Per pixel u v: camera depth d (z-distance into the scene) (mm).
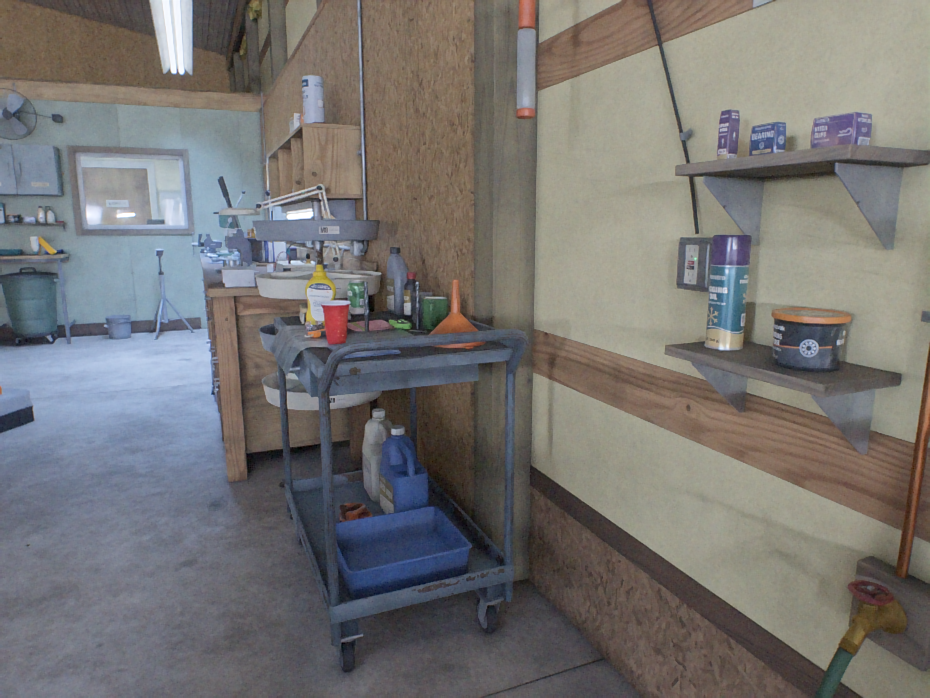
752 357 1049
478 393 2050
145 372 5158
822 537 1082
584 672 1685
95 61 10405
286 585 2098
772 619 1195
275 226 2363
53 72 10205
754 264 1171
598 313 1644
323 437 1486
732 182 1105
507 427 1685
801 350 944
